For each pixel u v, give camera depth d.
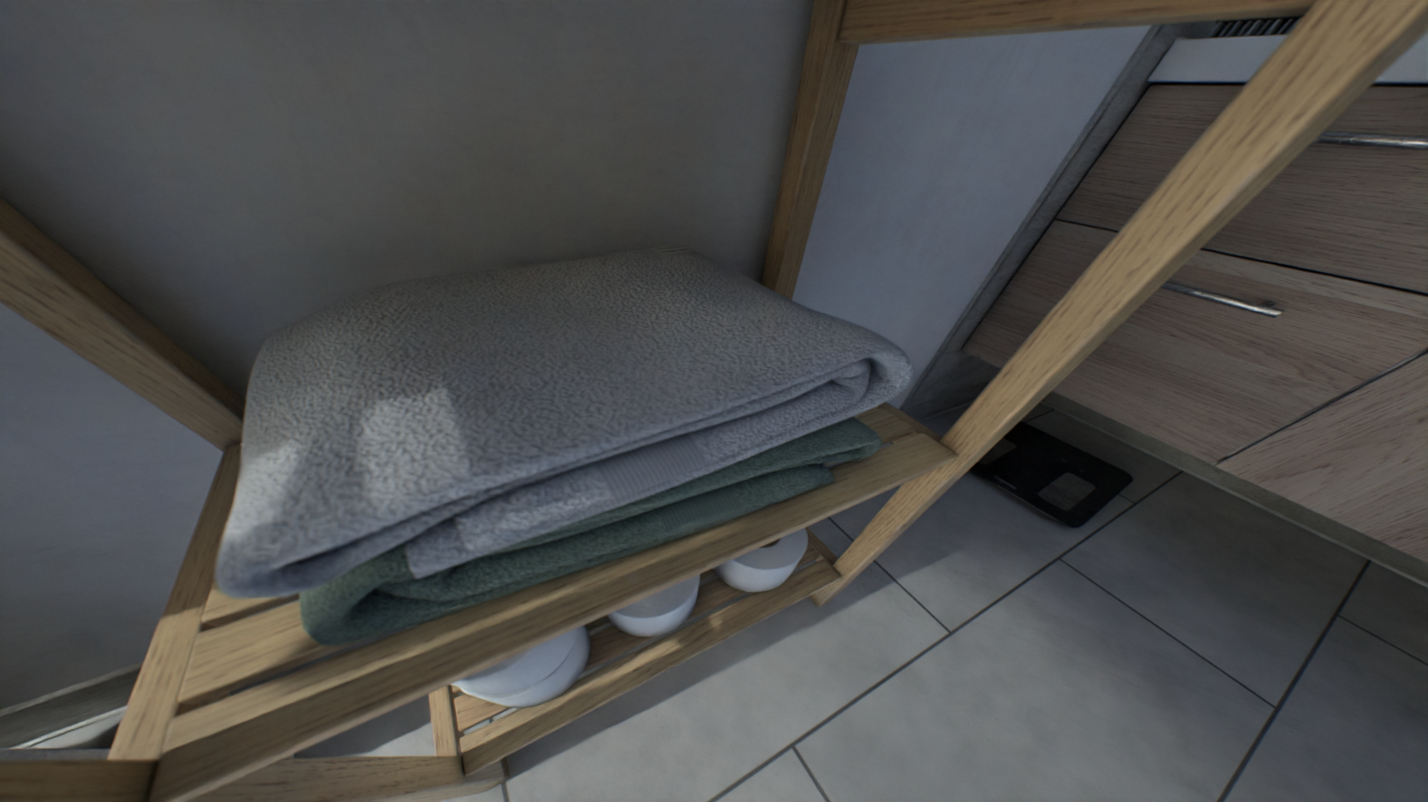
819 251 0.485
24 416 0.270
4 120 0.190
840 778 0.494
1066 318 0.237
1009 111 0.461
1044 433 1.043
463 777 0.374
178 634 0.202
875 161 0.428
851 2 0.274
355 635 0.186
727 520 0.262
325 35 0.213
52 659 0.416
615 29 0.262
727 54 0.300
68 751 0.298
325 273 0.287
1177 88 0.503
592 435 0.160
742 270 0.454
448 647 0.195
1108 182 0.584
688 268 0.301
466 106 0.257
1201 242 0.196
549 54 0.257
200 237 0.246
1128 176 0.565
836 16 0.281
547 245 0.340
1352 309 0.461
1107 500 0.865
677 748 0.508
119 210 0.225
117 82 0.196
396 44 0.226
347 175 0.256
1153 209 0.192
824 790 0.485
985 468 0.923
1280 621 0.691
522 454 0.149
